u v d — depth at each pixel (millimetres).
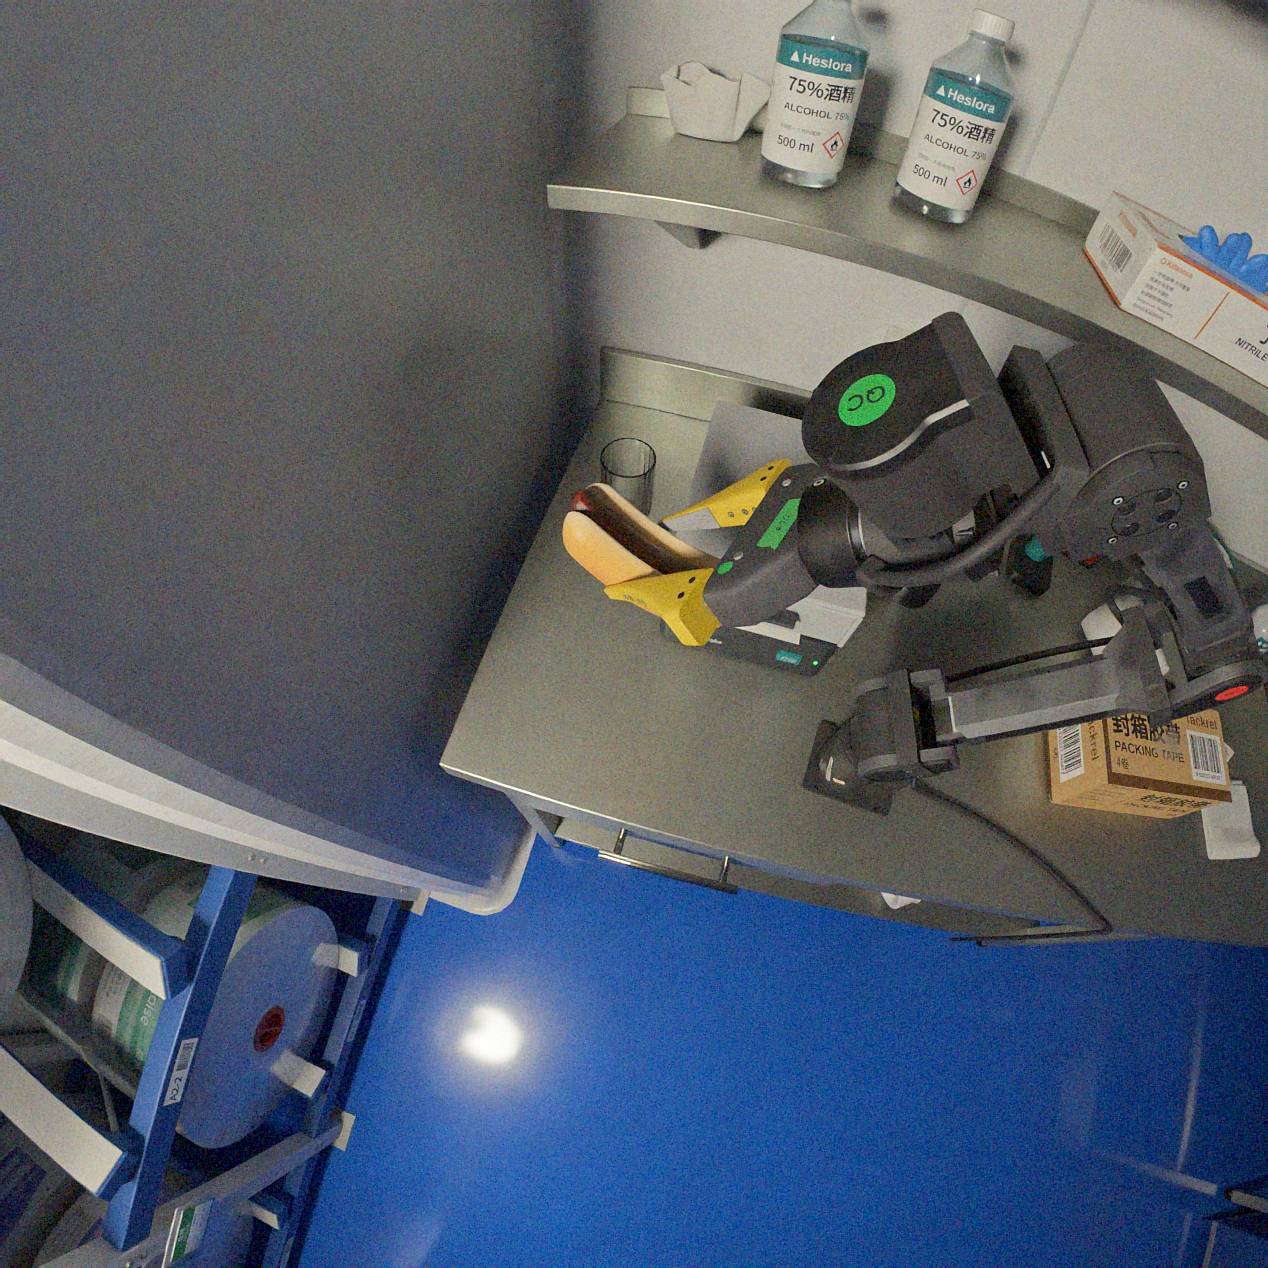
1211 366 345
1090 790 540
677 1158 1051
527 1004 1208
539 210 559
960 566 200
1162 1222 842
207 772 326
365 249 334
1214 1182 867
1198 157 320
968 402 163
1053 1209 920
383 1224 934
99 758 242
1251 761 617
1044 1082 1090
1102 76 307
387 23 245
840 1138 1065
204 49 156
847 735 544
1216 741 522
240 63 177
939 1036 1168
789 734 635
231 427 281
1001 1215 933
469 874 1012
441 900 1307
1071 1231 881
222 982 674
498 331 573
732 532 558
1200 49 241
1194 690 310
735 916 1313
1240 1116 948
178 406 240
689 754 622
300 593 390
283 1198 817
